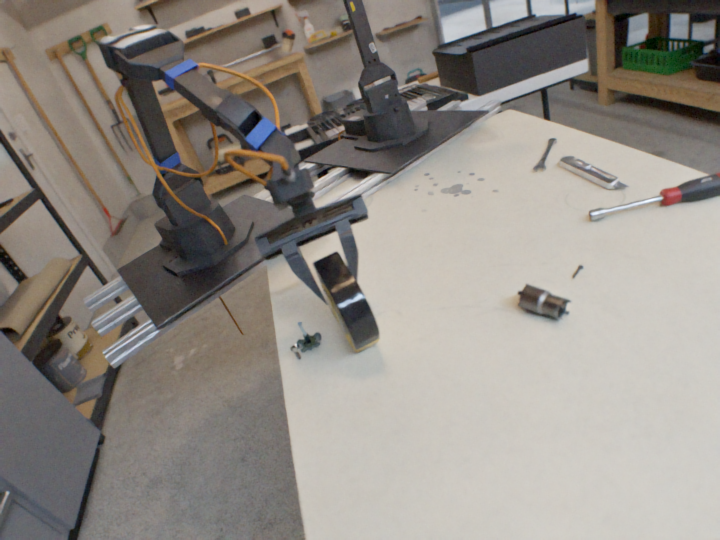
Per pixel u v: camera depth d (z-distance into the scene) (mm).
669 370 414
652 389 404
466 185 879
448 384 490
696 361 411
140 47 606
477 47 1436
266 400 1646
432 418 459
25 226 2352
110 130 3663
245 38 3577
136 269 959
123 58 583
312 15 3614
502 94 1490
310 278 541
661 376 412
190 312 784
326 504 414
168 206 832
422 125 1140
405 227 813
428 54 4019
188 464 1496
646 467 349
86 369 2029
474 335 539
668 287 500
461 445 423
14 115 2588
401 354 551
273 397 1648
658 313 475
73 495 1346
